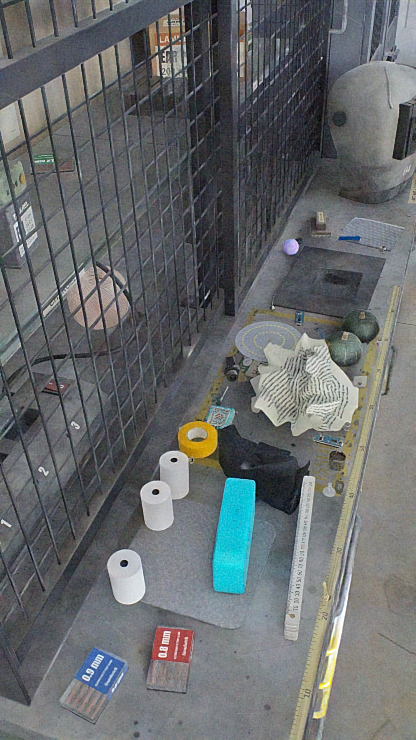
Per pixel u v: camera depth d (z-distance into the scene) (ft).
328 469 3.271
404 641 5.705
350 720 5.215
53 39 2.012
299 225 5.318
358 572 6.253
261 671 2.493
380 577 6.202
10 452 3.139
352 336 3.858
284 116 6.392
